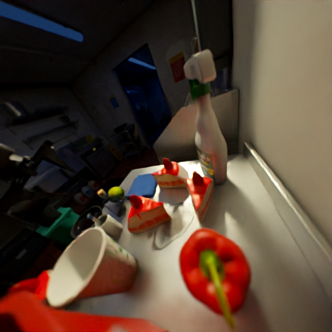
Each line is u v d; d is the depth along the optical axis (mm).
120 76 3546
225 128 379
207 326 107
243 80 262
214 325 106
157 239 209
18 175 187
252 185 223
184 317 118
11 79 1494
